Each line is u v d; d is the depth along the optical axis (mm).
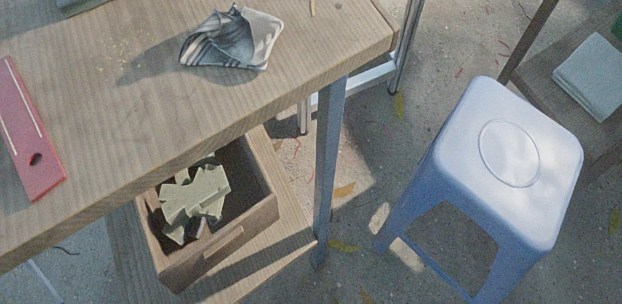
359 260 1103
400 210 907
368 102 1370
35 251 284
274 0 394
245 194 915
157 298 810
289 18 382
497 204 699
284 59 357
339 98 493
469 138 766
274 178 949
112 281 1059
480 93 820
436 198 784
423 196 811
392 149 1281
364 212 1173
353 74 1429
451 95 1395
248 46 348
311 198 1190
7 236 272
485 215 703
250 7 388
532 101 1176
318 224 816
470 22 1578
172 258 839
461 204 734
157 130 317
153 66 349
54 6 382
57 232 284
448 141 761
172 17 379
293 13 386
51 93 332
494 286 796
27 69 344
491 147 757
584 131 1087
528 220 686
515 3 1640
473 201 709
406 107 1364
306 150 1271
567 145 763
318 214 779
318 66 354
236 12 375
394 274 1087
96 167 300
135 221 888
